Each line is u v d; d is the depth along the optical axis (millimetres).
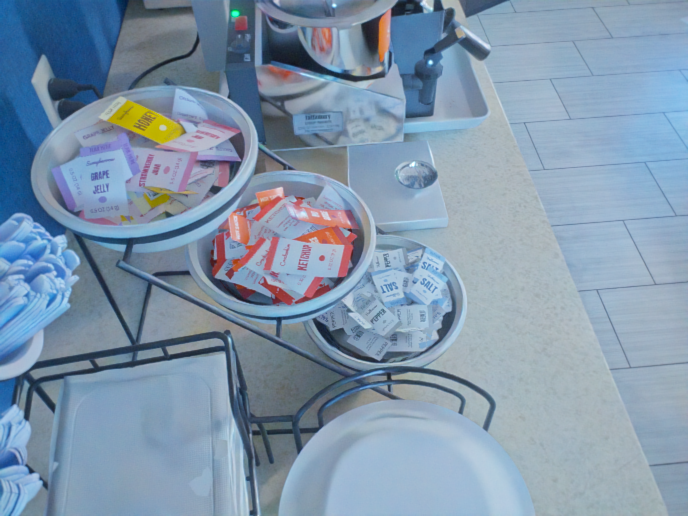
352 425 581
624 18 3094
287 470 699
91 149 532
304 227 637
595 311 1973
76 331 825
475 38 1116
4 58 802
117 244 510
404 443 549
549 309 832
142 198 528
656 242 2152
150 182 522
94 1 1171
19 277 424
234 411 463
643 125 2559
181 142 551
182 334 819
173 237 513
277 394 760
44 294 410
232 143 609
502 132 1070
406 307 706
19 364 442
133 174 527
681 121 2570
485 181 993
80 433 463
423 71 806
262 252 621
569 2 3205
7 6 822
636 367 1842
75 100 1035
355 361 678
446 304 734
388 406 593
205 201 537
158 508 426
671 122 2567
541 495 675
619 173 2378
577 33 3015
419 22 946
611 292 2020
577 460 699
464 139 1060
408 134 1072
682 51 2897
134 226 495
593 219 2228
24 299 403
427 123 1035
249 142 567
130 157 531
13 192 797
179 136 569
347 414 587
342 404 749
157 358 510
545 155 2453
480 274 872
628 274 2065
